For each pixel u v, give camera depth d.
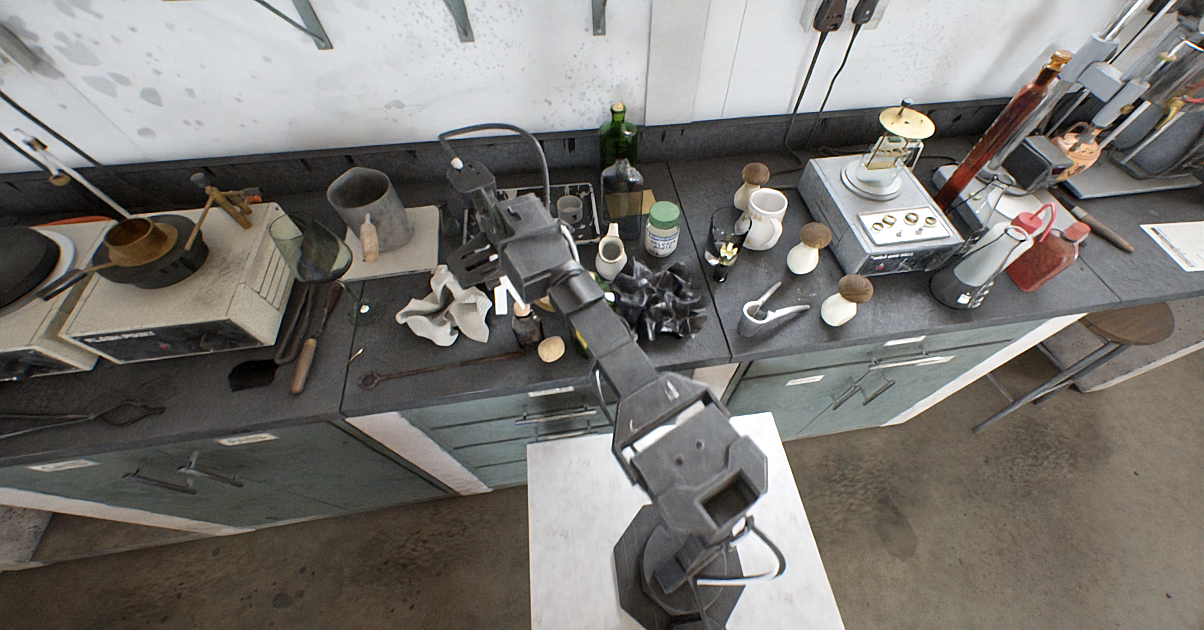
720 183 1.071
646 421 0.354
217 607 1.294
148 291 0.719
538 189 1.014
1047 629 1.323
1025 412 1.704
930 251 0.864
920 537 1.451
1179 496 1.547
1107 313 1.241
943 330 0.877
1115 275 0.945
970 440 1.637
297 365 0.755
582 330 0.393
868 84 1.052
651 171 1.088
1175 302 1.443
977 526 1.475
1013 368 1.809
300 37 0.780
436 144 0.978
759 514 0.733
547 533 0.709
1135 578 1.404
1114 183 1.082
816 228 0.826
